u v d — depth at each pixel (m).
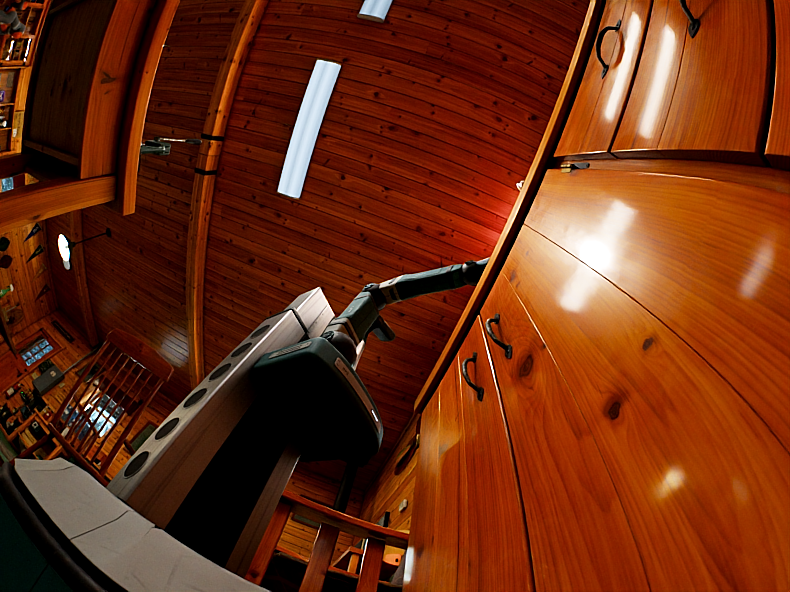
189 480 0.347
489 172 2.230
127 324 3.573
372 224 2.524
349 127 2.232
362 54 1.976
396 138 2.226
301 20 1.878
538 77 1.863
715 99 0.128
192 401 0.467
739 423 0.081
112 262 3.159
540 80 1.870
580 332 0.278
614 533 0.127
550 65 1.802
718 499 0.071
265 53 2.020
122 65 0.475
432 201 2.385
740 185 0.111
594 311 0.266
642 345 0.186
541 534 0.191
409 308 2.777
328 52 1.990
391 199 2.423
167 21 0.490
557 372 0.292
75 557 0.068
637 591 0.080
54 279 3.681
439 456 0.522
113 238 3.000
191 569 0.133
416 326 2.839
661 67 0.201
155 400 3.877
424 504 0.474
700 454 0.099
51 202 0.441
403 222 2.483
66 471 0.136
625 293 0.227
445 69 1.957
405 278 0.986
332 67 1.982
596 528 0.144
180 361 3.604
